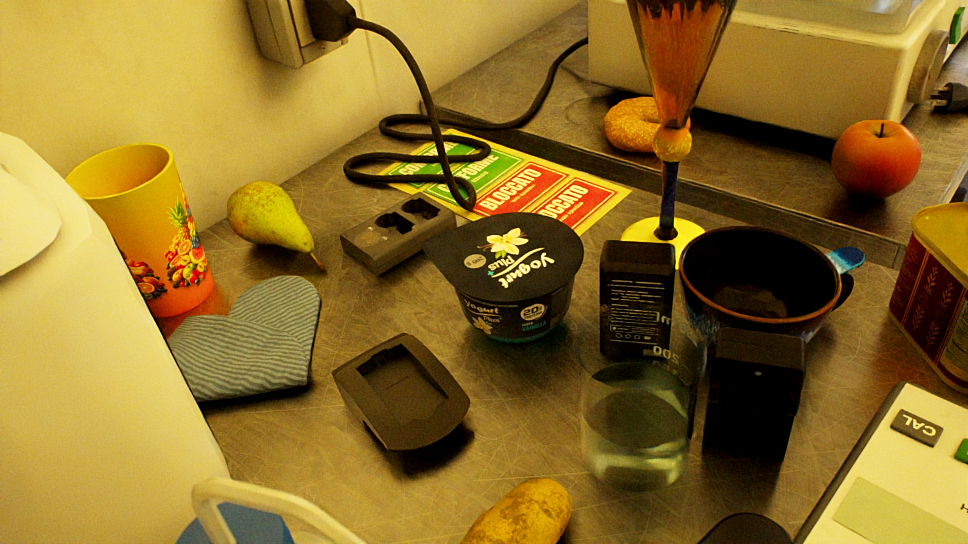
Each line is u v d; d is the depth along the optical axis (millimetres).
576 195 703
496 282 525
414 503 462
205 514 239
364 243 644
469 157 766
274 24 665
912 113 761
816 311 469
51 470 360
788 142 742
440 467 481
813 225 651
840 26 669
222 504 270
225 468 463
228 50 683
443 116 887
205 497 229
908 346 521
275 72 730
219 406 542
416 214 697
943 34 675
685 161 734
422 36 871
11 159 391
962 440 418
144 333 375
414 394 507
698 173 715
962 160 688
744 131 767
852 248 530
